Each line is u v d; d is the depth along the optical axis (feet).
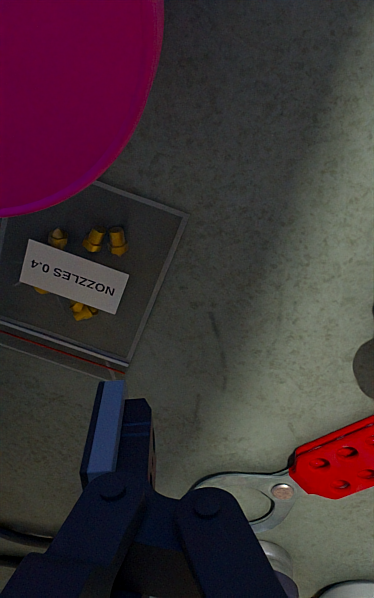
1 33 0.351
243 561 0.321
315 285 0.799
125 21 0.340
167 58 0.655
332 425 0.941
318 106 0.666
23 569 0.306
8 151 0.393
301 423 0.946
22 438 1.042
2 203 0.416
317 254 0.772
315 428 0.949
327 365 0.874
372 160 0.694
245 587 0.306
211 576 0.314
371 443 0.937
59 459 1.063
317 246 0.765
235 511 0.354
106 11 0.338
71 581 0.297
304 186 0.721
